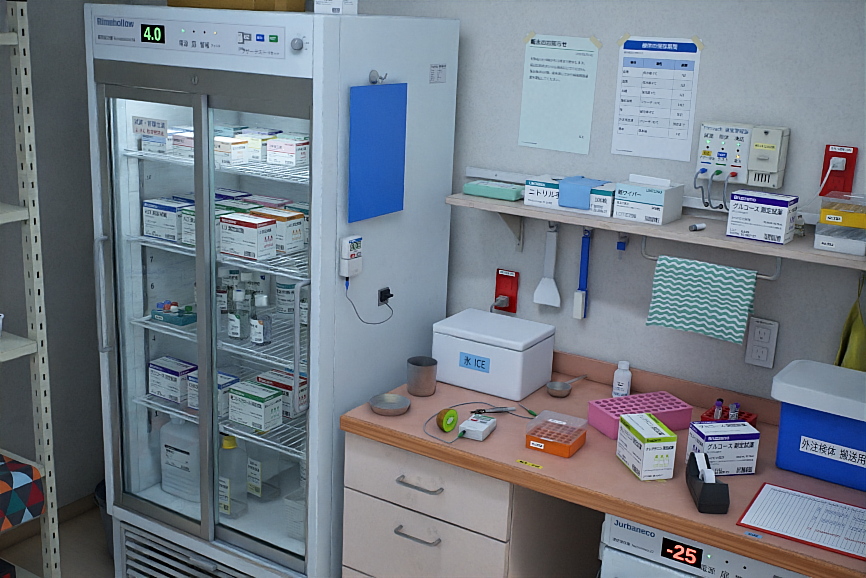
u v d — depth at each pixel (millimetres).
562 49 2689
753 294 2367
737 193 2322
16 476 2904
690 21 2494
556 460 2306
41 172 3338
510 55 2776
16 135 2745
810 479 2264
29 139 2740
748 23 2420
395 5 2943
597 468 2274
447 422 2424
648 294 2696
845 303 2427
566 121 2724
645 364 2740
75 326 3565
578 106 2696
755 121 2457
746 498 2162
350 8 2537
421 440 2384
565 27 2673
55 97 3332
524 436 2428
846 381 2273
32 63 3239
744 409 2589
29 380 3444
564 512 2597
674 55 2531
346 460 2552
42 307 2871
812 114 2383
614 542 2187
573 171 2742
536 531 2466
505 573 2364
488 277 2955
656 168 2615
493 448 2355
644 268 2687
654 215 2451
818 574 1926
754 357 2557
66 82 3357
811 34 2349
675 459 2337
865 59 2298
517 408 2597
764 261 2512
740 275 2344
